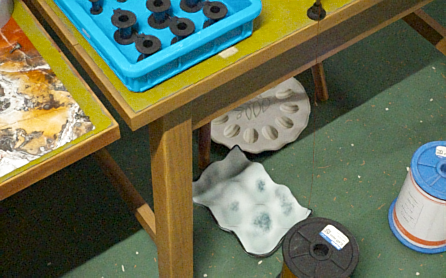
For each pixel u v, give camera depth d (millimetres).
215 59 1149
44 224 1806
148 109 1090
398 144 1965
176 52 1070
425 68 2133
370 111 2033
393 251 1769
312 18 1201
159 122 1201
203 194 1853
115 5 1203
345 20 1331
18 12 1209
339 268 1490
